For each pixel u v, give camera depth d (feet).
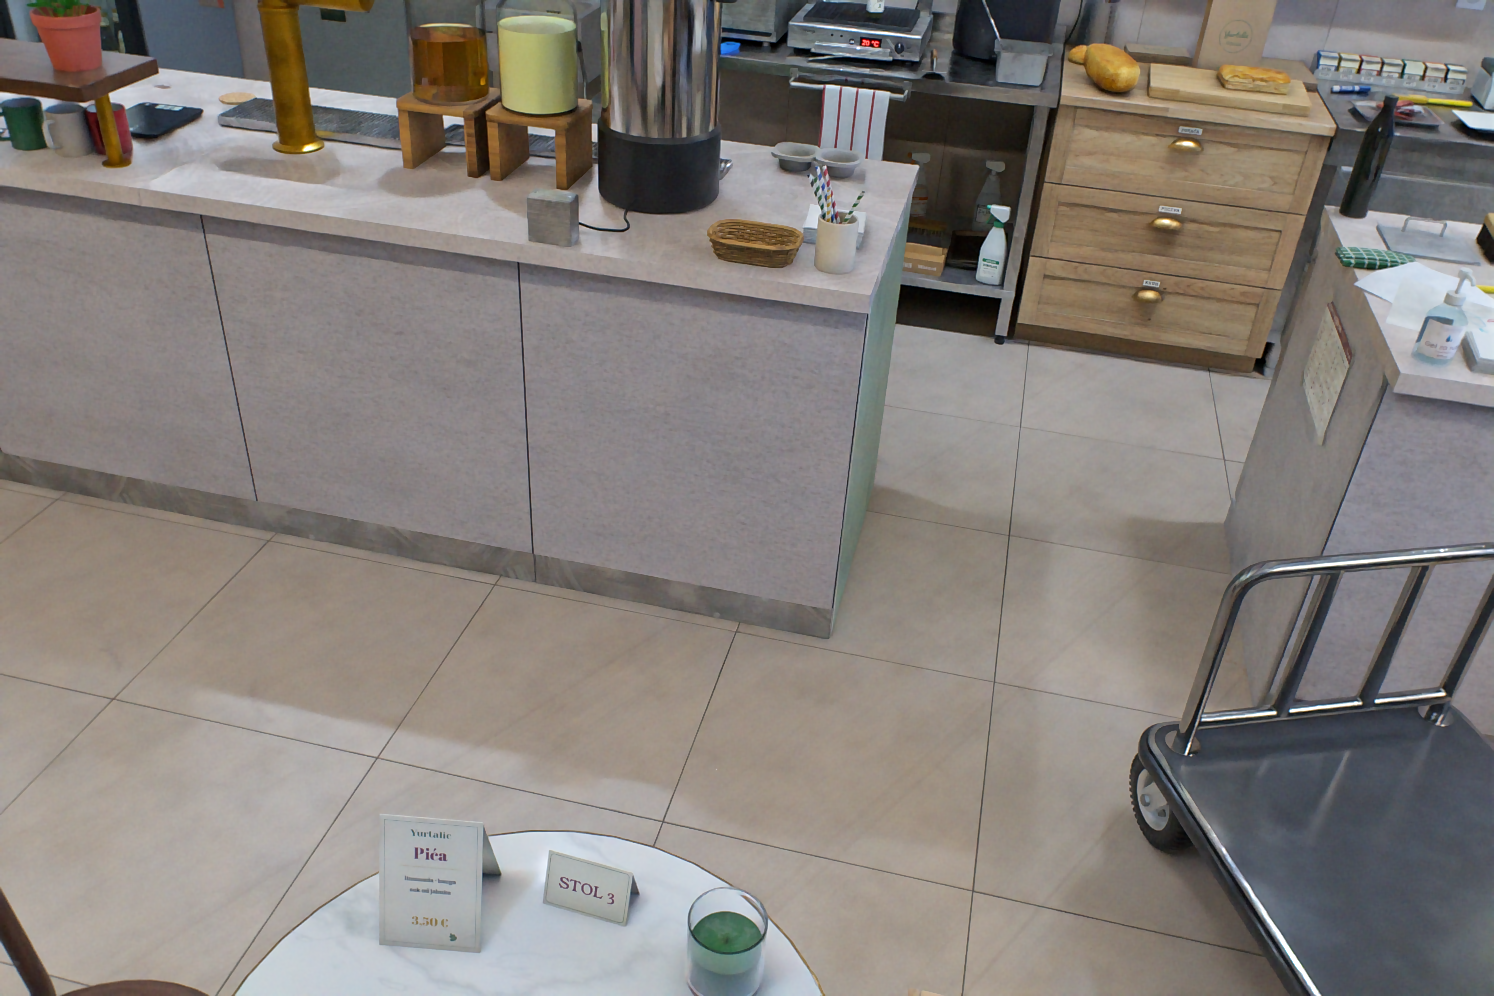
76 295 9.385
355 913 4.301
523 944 4.233
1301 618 8.401
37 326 9.639
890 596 9.997
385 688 8.793
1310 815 6.953
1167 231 12.906
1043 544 10.725
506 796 8.014
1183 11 13.738
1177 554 10.711
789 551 9.103
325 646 9.129
